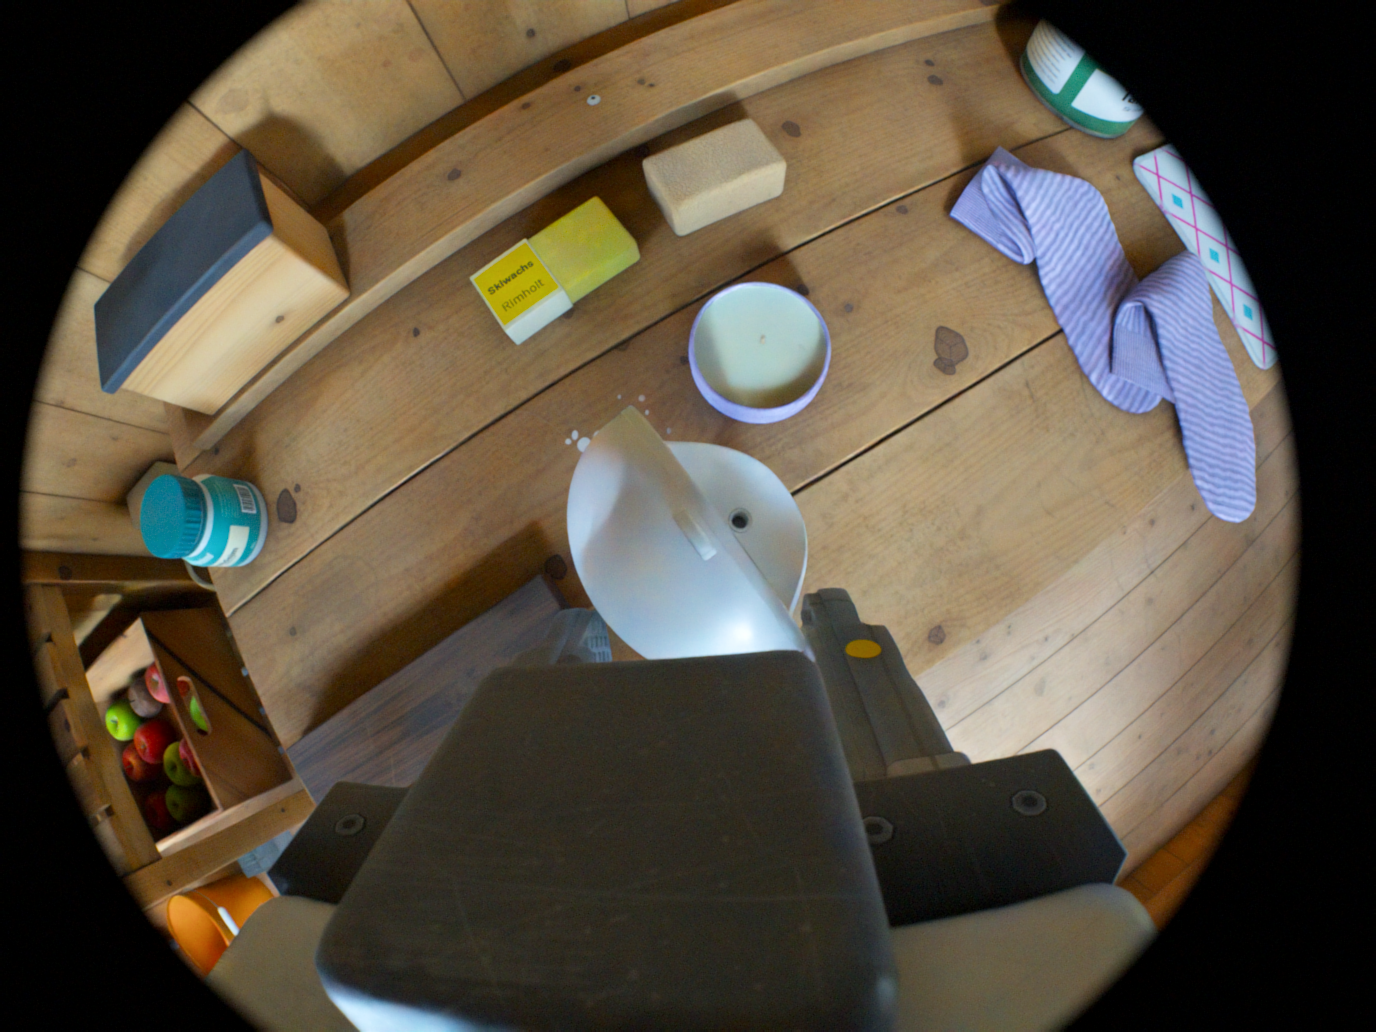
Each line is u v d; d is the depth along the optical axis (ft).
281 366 1.110
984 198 1.007
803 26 1.020
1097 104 0.896
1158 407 0.963
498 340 1.110
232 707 2.299
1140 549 3.581
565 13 1.044
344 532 1.124
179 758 2.270
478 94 1.169
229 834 1.737
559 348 1.096
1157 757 3.454
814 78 1.078
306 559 1.131
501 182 1.063
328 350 1.154
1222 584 3.461
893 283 1.037
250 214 0.761
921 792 0.188
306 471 1.142
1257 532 3.432
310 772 1.045
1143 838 3.413
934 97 1.047
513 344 1.106
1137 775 3.467
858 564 1.018
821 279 1.052
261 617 1.138
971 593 0.993
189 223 0.781
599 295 1.094
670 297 1.079
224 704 2.258
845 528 1.024
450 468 1.105
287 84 0.839
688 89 1.035
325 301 1.045
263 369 1.099
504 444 1.096
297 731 1.115
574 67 1.139
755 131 0.965
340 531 1.126
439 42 0.962
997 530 0.993
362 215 1.096
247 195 0.766
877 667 0.328
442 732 1.018
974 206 1.008
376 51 0.896
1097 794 3.503
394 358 1.134
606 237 1.025
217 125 0.815
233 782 2.057
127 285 0.794
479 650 1.019
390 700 1.032
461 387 1.113
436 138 1.164
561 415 1.088
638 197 1.099
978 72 1.039
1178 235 0.967
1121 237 0.986
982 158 1.030
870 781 0.199
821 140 1.068
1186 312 0.909
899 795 0.189
